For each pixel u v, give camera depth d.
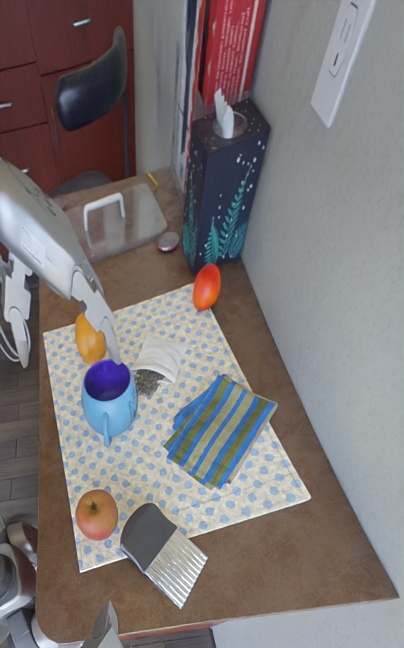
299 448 0.388
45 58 1.455
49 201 0.255
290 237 0.421
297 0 0.392
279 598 0.317
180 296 0.537
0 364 1.910
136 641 1.135
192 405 0.419
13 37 1.412
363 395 0.322
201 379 0.454
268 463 0.380
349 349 0.335
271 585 0.323
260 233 0.494
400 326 0.281
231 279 0.542
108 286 0.584
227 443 0.379
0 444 1.644
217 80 0.478
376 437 0.311
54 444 0.446
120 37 0.982
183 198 0.650
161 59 1.010
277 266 0.453
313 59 0.370
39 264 0.248
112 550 0.359
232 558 0.340
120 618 0.328
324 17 0.353
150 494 0.385
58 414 0.463
